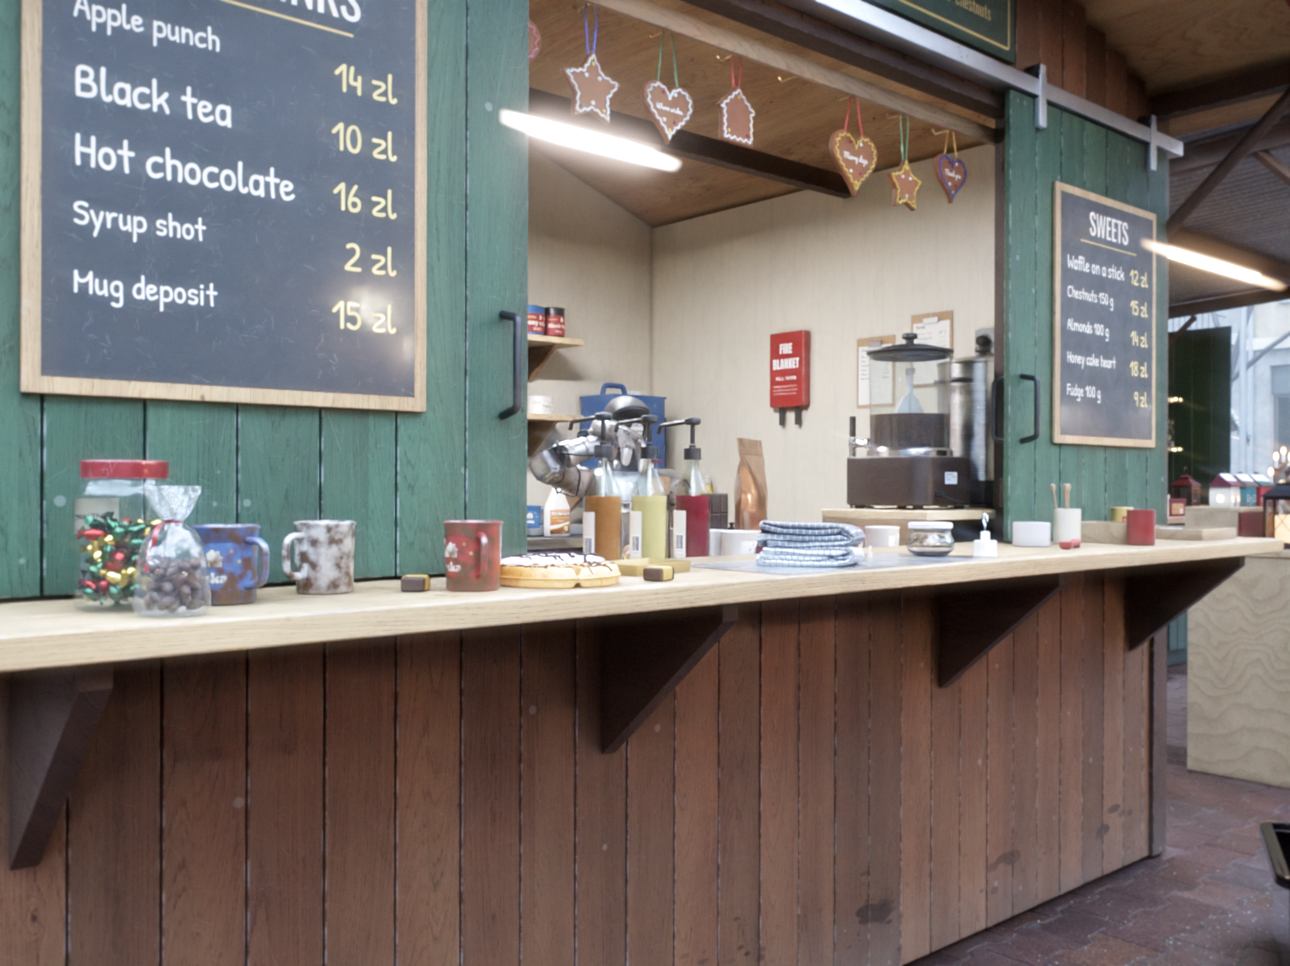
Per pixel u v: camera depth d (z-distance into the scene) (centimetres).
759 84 381.7
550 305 469.1
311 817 164.6
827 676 239.0
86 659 111.7
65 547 138.8
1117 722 320.8
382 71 165.1
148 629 115.5
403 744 174.1
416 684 175.5
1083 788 308.8
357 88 162.6
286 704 162.1
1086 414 297.6
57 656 110.0
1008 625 251.2
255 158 152.9
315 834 165.0
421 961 176.2
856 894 245.5
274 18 154.6
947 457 284.8
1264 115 309.5
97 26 140.0
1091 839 311.7
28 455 136.2
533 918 190.2
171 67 145.7
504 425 180.6
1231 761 426.6
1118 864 321.5
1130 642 324.9
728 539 235.2
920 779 260.6
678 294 492.0
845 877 243.1
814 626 236.3
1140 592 322.8
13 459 135.1
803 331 433.1
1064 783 302.0
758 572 184.5
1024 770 289.2
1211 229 567.7
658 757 208.2
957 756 270.1
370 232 164.0
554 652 192.8
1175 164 436.1
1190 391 753.2
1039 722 294.0
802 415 438.5
